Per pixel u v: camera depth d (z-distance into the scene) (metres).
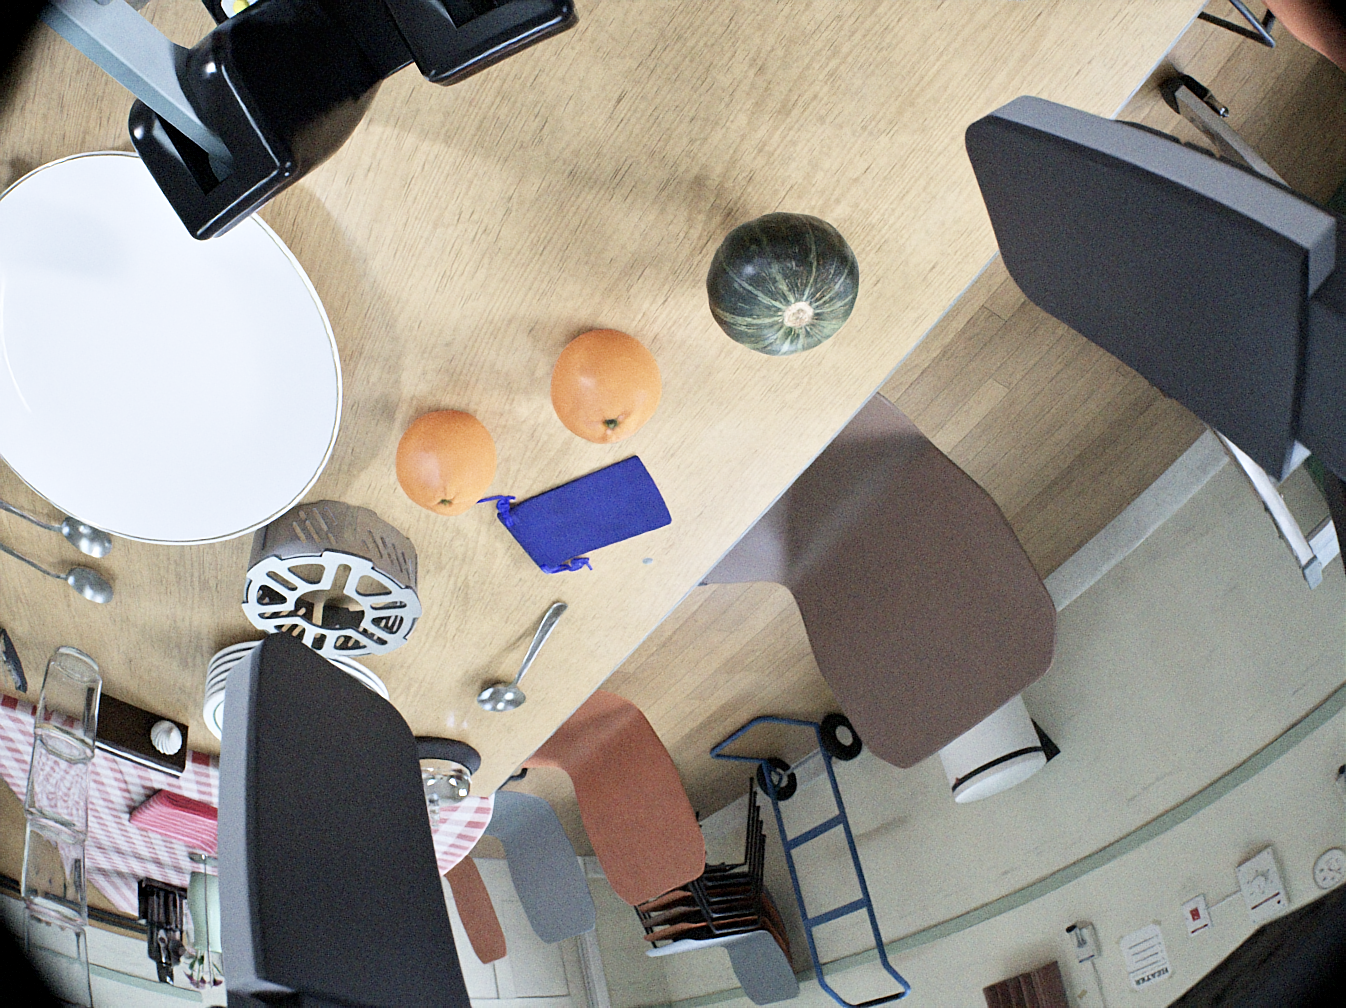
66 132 0.212
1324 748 1.329
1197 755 1.698
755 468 0.496
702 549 0.552
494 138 0.295
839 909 2.372
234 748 0.053
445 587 0.528
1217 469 1.851
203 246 0.280
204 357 0.327
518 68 0.272
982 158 0.060
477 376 0.394
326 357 0.331
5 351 0.269
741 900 2.943
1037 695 2.265
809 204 0.353
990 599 0.865
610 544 0.523
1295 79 0.969
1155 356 0.055
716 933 2.574
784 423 0.470
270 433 0.372
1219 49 0.936
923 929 2.340
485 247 0.336
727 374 0.430
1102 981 1.667
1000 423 1.666
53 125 0.205
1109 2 0.270
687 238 0.357
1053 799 2.089
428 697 0.647
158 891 1.148
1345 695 1.305
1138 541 2.059
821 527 1.063
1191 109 0.945
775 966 2.687
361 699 0.071
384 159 0.288
